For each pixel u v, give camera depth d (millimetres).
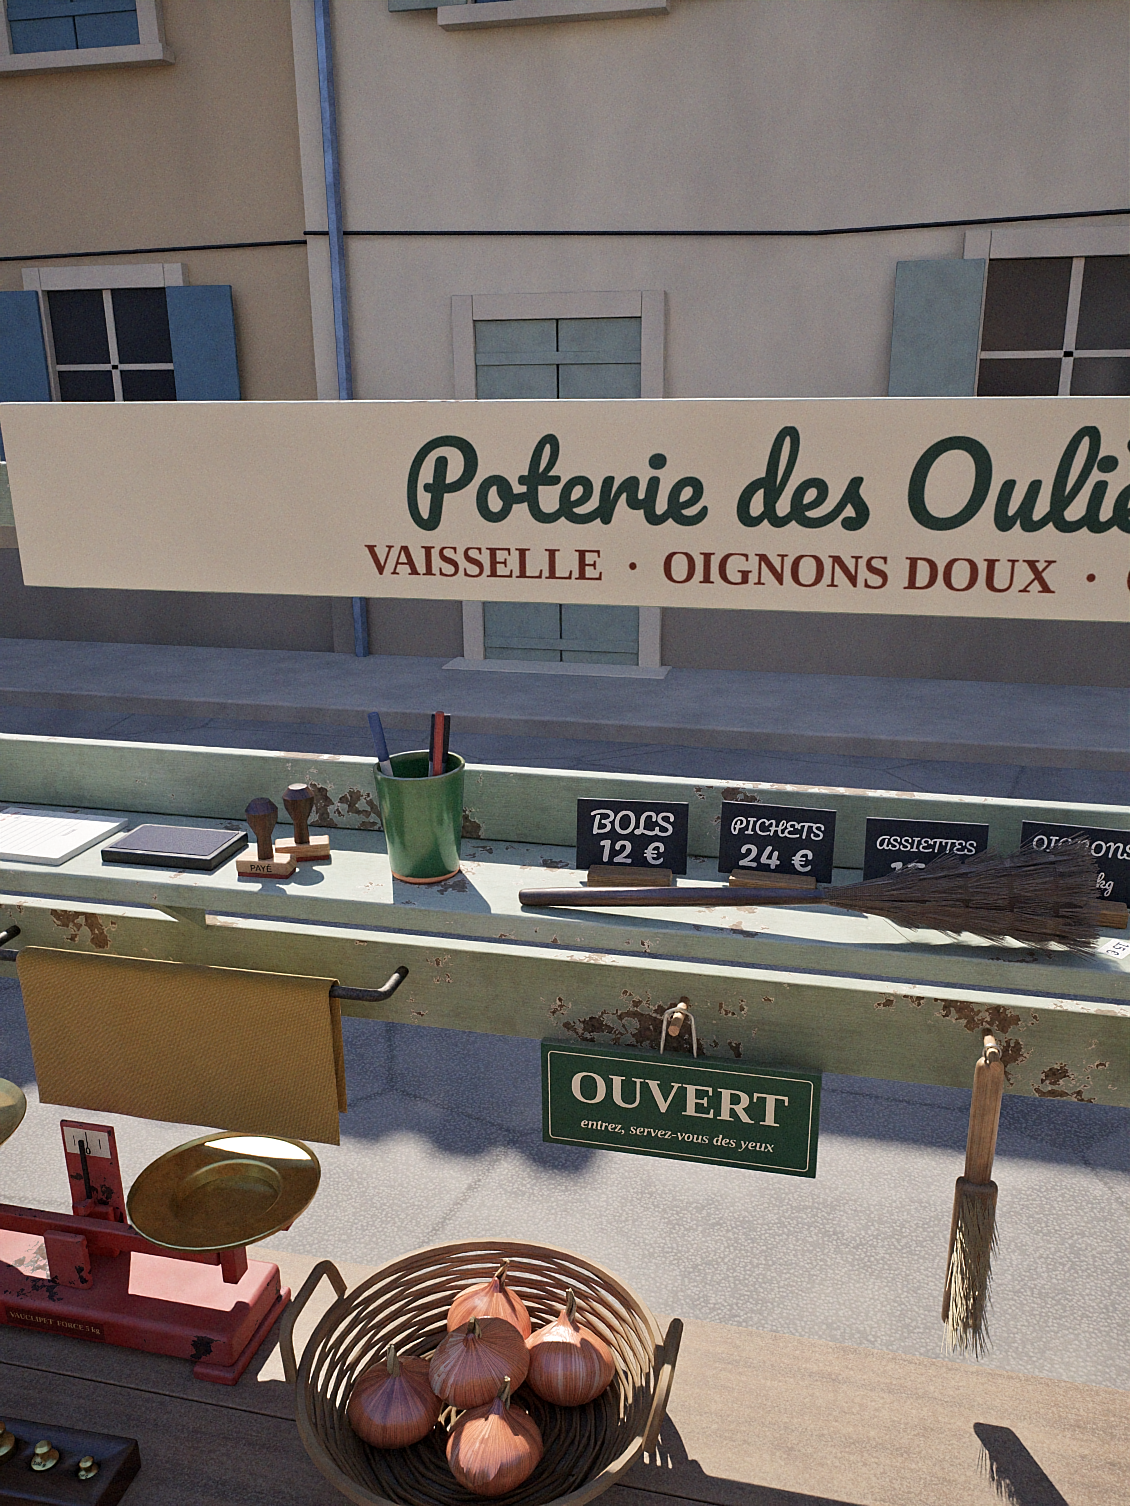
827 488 963
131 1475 1044
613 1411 1096
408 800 998
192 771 1178
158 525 1109
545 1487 1039
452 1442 1017
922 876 898
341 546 1073
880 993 1081
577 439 997
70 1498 996
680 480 988
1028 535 939
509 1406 1044
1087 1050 1051
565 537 1024
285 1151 1212
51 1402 1130
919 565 964
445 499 1039
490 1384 1046
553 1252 1215
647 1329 1114
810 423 951
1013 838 1011
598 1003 1150
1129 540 923
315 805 1157
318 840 1087
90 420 1093
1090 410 903
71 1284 1201
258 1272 1222
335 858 1088
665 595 1019
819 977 1106
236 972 1170
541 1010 1167
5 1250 1256
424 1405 1053
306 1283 1108
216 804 1183
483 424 1012
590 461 1000
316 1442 996
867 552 971
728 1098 1100
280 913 1019
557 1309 1195
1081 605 945
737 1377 1151
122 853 1077
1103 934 926
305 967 1216
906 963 903
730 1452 1071
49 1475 1017
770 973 1115
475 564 1050
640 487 997
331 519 1068
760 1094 1091
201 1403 1127
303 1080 1178
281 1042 1169
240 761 1162
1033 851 901
